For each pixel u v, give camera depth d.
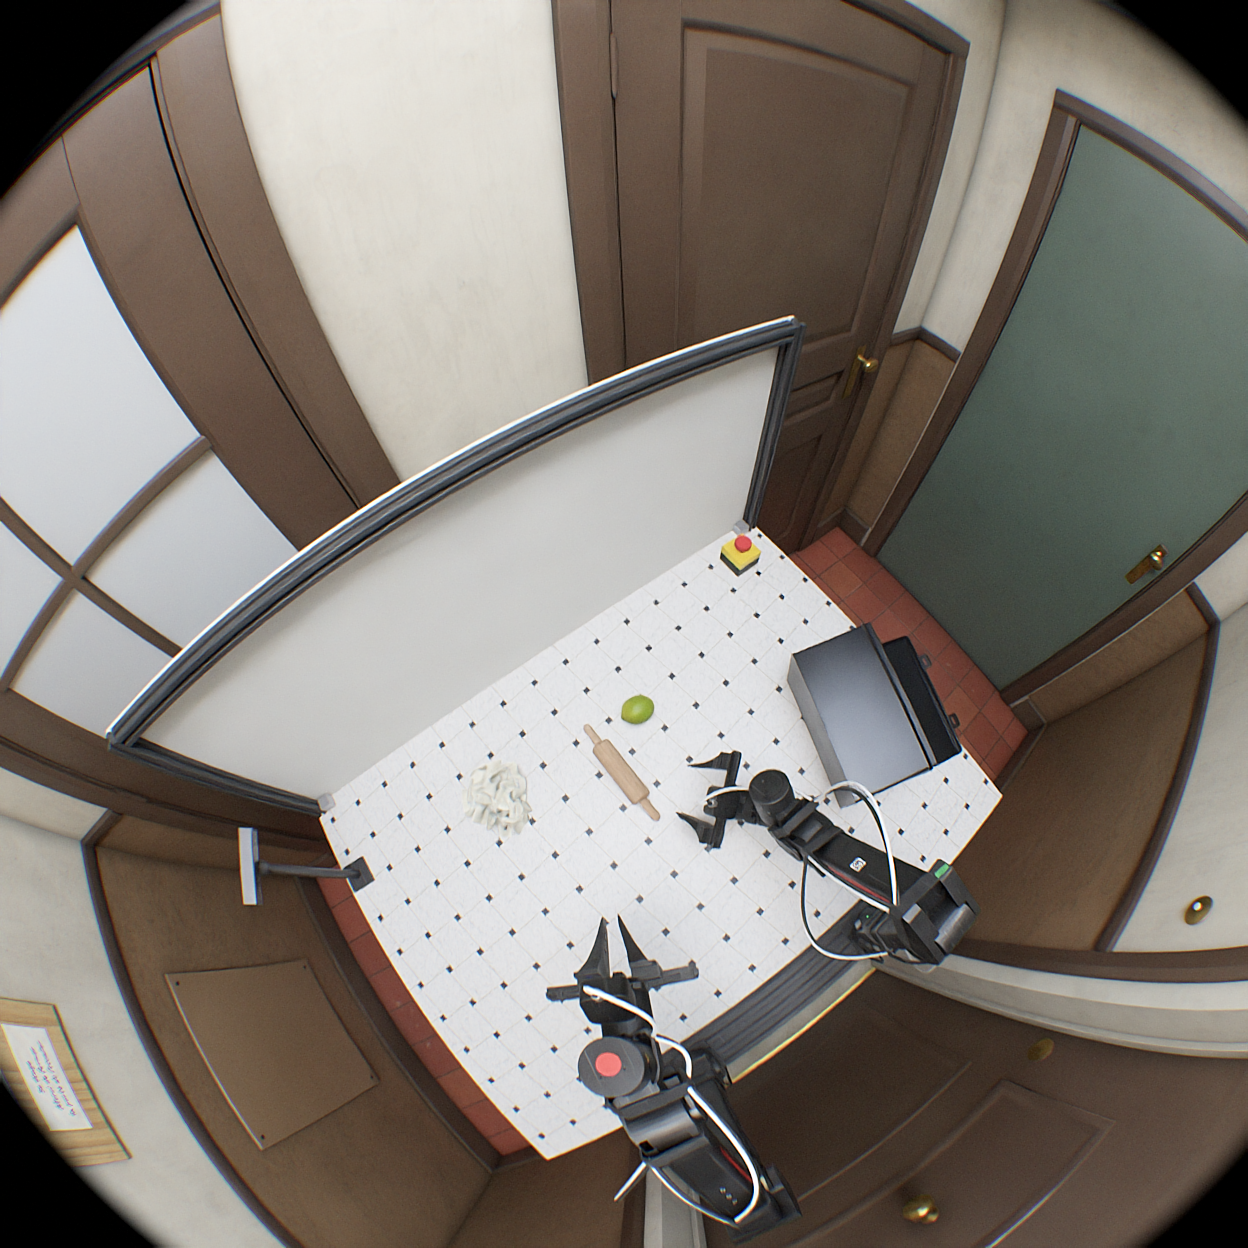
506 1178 0.858
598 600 1.047
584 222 0.498
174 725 0.470
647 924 0.810
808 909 0.814
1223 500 0.621
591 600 1.027
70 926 0.335
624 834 0.888
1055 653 1.476
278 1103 0.544
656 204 0.538
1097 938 0.523
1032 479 1.233
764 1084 1.084
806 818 0.674
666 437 0.766
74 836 0.486
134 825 0.650
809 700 0.862
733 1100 1.086
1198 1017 0.181
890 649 1.051
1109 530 1.050
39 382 0.153
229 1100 0.419
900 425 1.597
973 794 0.896
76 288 0.129
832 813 0.897
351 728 0.792
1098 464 0.980
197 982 0.626
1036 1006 0.569
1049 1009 0.529
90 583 0.364
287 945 1.099
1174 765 0.659
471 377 0.623
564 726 0.984
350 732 0.799
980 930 0.909
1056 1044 0.469
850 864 0.550
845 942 0.754
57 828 0.431
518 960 0.772
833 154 0.565
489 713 0.995
